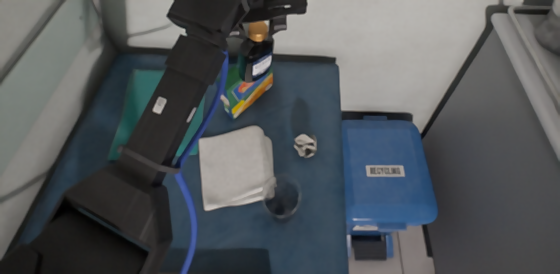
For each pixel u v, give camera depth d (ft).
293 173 2.305
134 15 2.795
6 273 0.784
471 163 2.854
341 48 3.015
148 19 2.824
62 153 2.466
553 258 1.901
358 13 2.701
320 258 1.971
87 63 2.717
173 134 0.992
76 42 2.505
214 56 1.069
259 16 1.518
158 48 3.097
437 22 2.748
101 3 2.707
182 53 1.084
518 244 2.203
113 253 0.876
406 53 3.040
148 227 0.884
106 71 2.991
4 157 1.924
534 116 2.113
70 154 2.334
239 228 2.062
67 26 2.400
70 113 2.536
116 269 0.846
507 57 2.426
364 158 3.302
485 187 2.622
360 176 3.180
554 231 1.903
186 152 1.060
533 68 2.142
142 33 2.954
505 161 2.386
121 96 2.661
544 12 2.636
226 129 2.510
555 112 1.926
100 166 2.281
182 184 1.055
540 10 2.399
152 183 0.948
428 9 2.649
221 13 1.109
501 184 2.418
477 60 2.846
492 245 2.491
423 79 3.319
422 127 4.021
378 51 3.031
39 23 2.198
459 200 3.029
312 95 2.740
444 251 3.279
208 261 1.938
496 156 2.498
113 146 2.356
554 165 1.927
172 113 1.018
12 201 2.044
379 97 3.572
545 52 2.239
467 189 2.897
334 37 2.913
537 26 2.408
